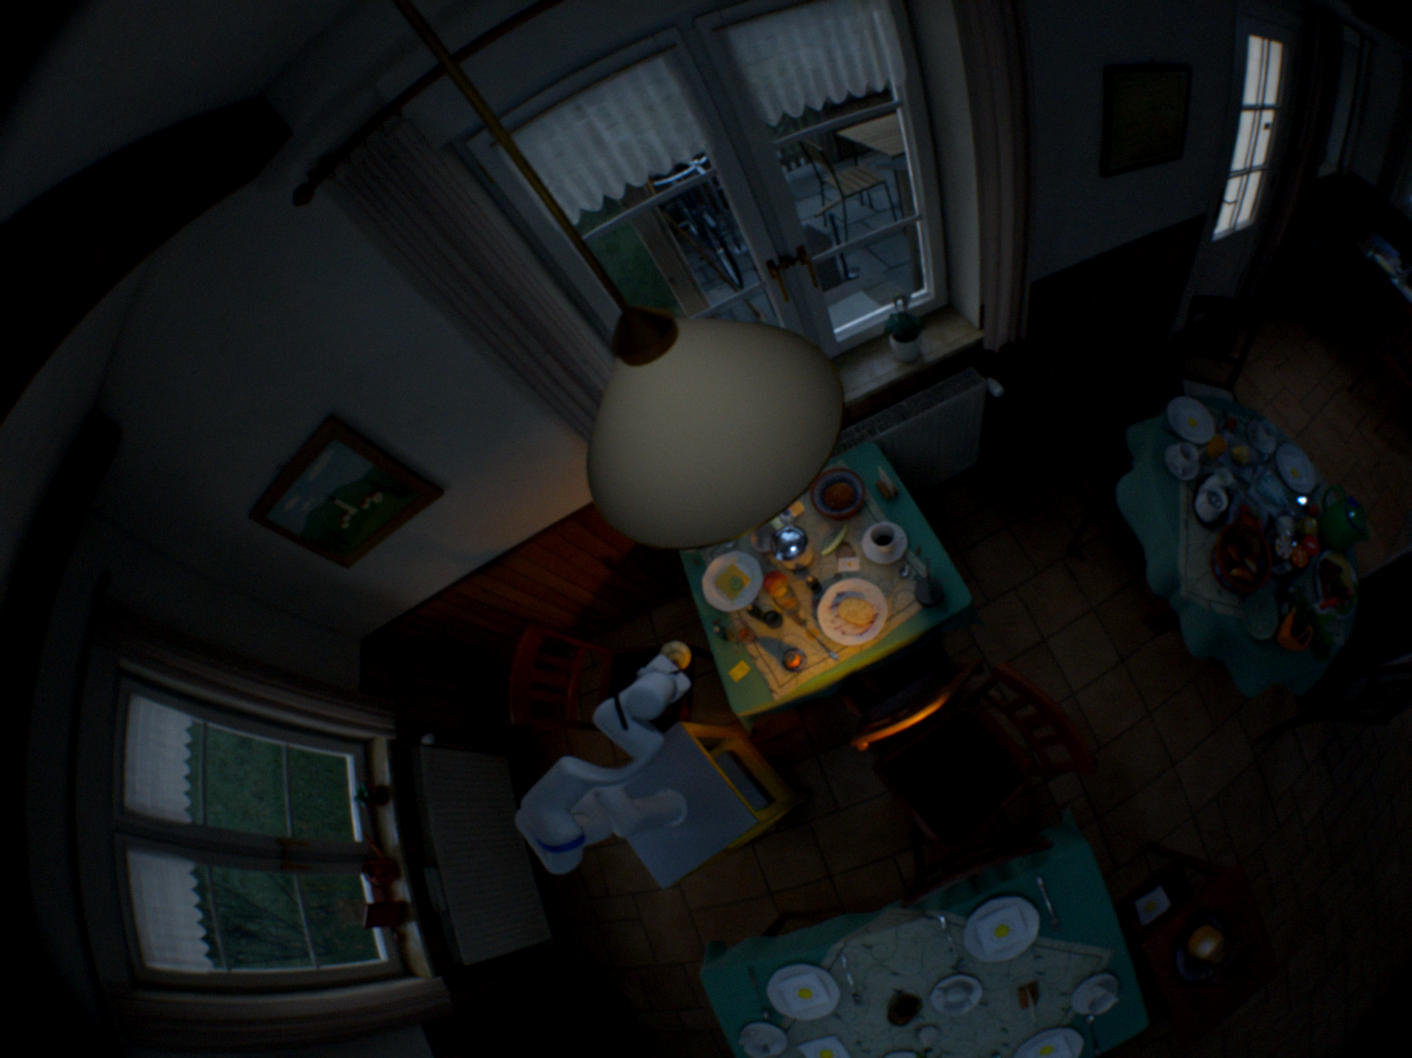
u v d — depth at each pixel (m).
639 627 2.496
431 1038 0.815
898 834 1.609
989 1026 0.645
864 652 1.336
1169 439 1.215
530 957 1.570
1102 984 0.577
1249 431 1.060
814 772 1.861
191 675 0.881
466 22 0.463
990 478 2.175
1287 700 1.069
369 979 0.910
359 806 1.440
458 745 2.030
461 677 2.420
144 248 0.230
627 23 0.573
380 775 1.605
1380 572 0.711
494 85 0.592
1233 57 0.540
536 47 0.559
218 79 0.198
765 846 1.763
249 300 0.659
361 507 1.261
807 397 0.582
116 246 0.158
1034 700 0.997
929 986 0.786
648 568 2.160
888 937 0.909
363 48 0.407
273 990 0.512
